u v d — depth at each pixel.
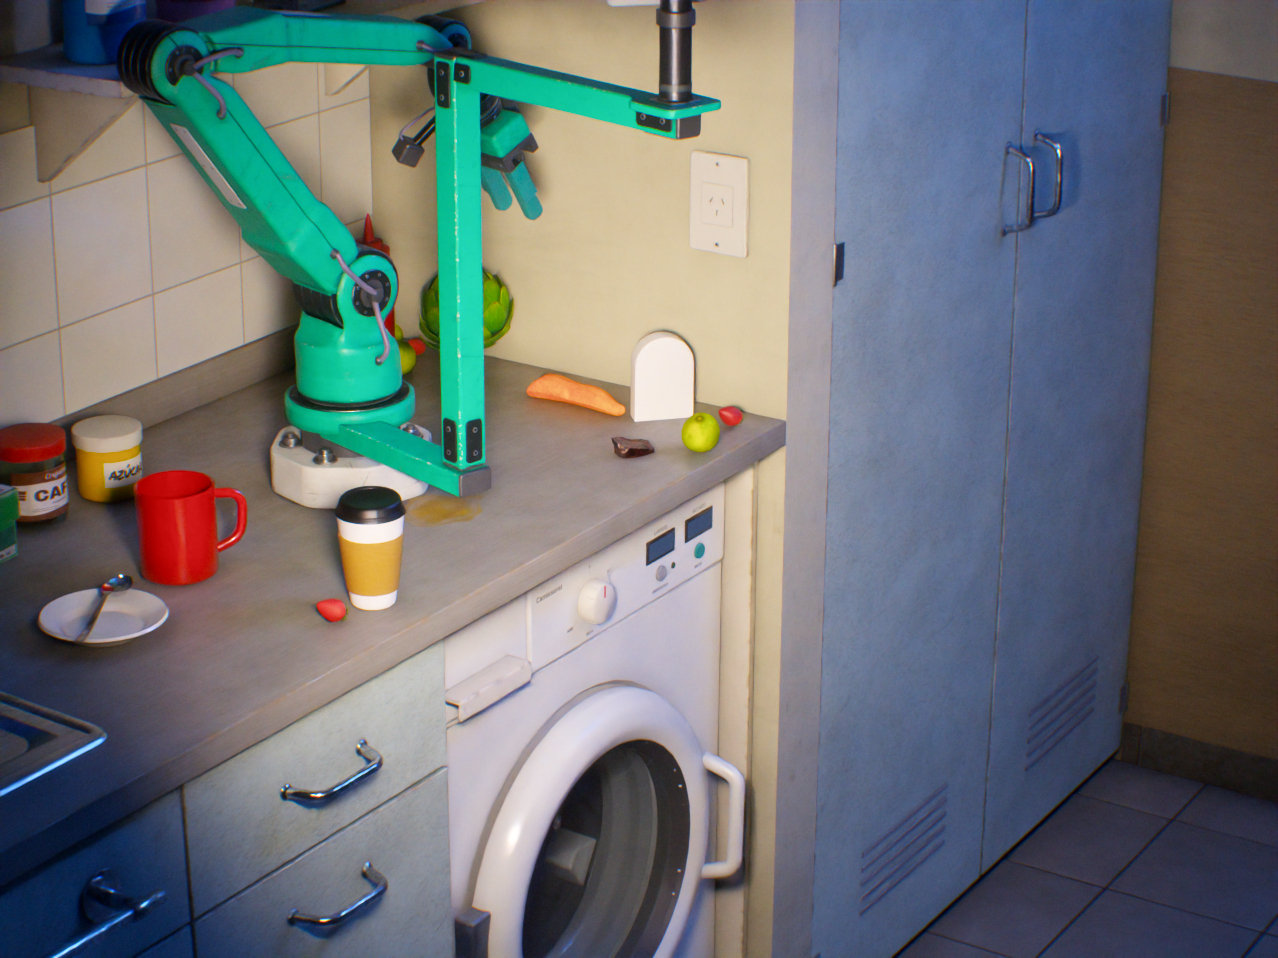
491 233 3.217
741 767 3.221
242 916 2.409
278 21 2.599
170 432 3.015
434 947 2.686
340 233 2.710
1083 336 3.750
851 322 3.147
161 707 2.349
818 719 3.279
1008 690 3.774
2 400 2.832
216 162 2.611
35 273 2.836
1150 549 4.088
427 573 2.635
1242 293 3.877
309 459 2.799
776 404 3.058
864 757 3.415
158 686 2.389
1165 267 3.936
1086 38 3.565
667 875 3.124
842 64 3.007
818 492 3.159
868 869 3.496
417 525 2.753
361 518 2.505
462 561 2.664
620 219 3.104
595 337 3.175
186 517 2.576
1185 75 3.826
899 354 3.270
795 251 2.997
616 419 3.055
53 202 2.837
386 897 2.597
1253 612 4.018
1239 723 4.087
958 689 3.623
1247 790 4.107
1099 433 3.872
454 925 2.808
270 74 3.094
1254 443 3.936
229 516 2.776
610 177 3.095
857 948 3.519
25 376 2.854
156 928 2.308
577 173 3.119
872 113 3.090
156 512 2.573
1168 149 3.876
